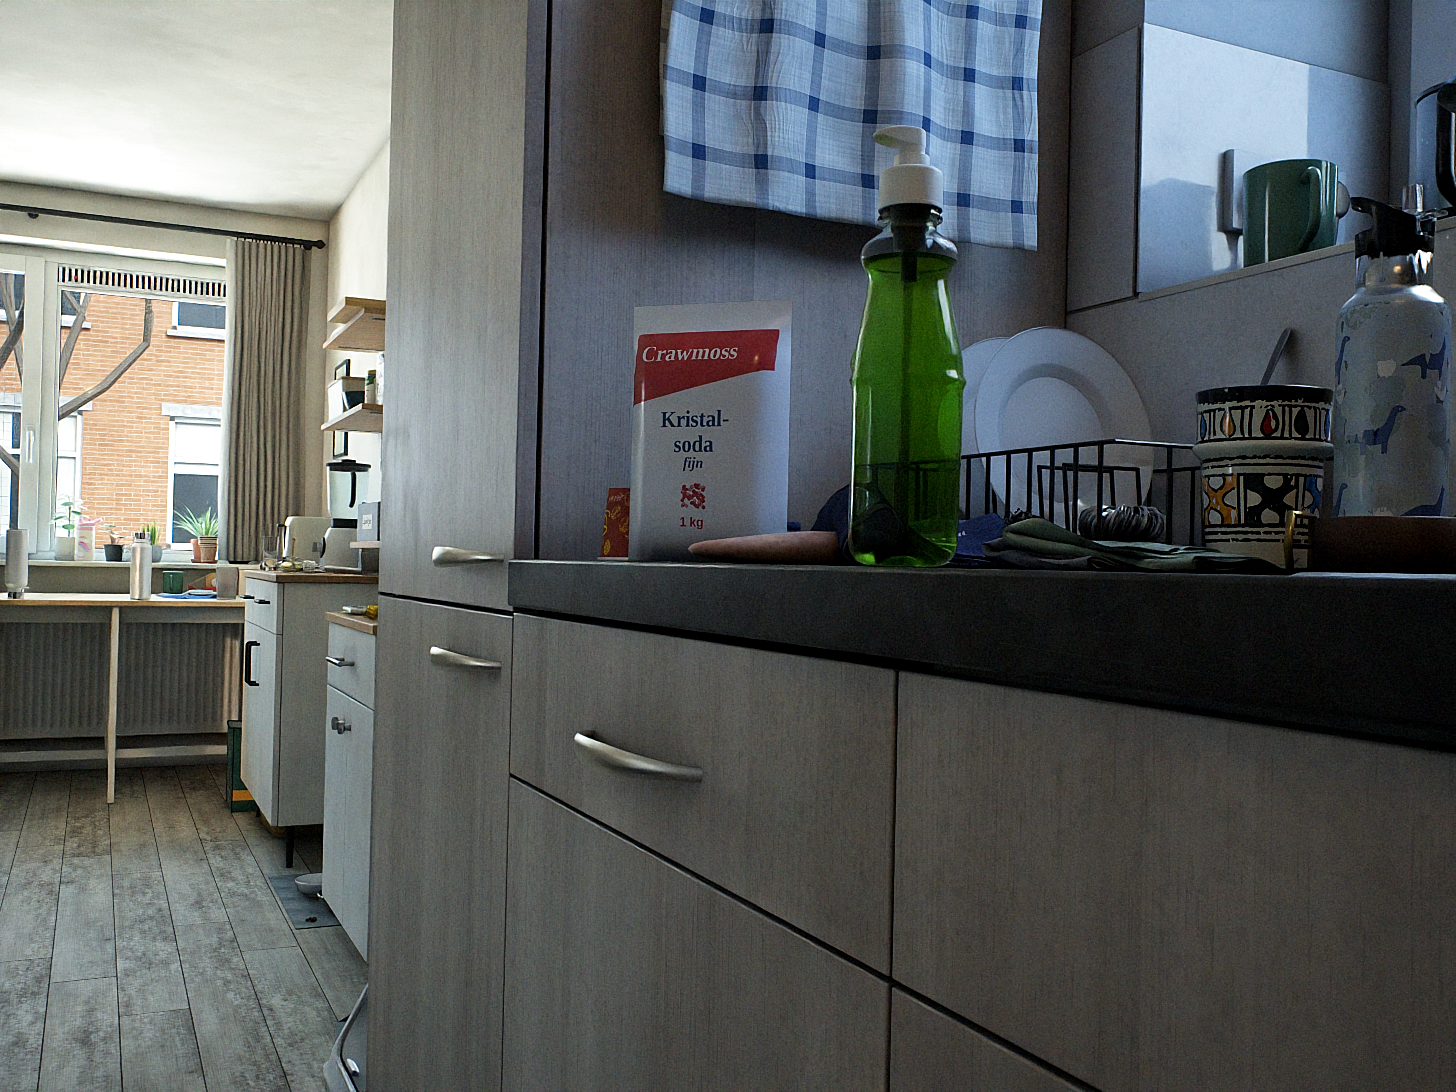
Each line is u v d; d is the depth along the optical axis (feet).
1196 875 1.401
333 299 19.156
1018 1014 1.661
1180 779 1.425
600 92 3.827
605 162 3.834
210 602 16.223
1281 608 1.285
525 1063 3.501
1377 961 1.202
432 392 4.683
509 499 3.773
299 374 19.367
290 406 19.242
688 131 3.756
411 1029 4.725
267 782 12.978
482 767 3.960
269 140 15.886
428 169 4.833
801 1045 2.161
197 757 18.908
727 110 3.816
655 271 3.900
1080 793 1.568
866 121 4.003
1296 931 1.283
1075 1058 1.564
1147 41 4.240
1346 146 4.625
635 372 3.359
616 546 3.562
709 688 2.518
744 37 3.837
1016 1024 1.664
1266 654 1.300
